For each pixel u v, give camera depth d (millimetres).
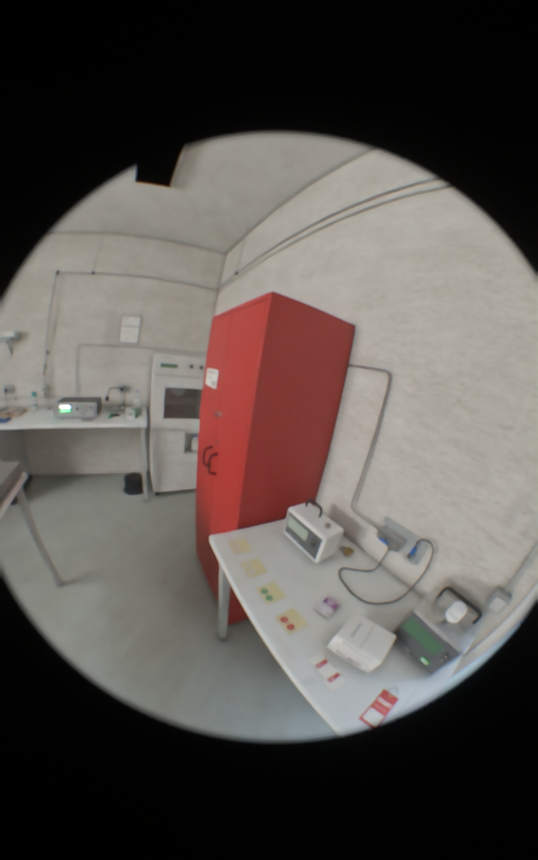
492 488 470
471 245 412
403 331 702
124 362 2234
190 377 2135
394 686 310
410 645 393
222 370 1020
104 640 779
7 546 944
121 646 794
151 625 1009
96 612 929
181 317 2400
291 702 703
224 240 1989
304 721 587
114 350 2123
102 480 2340
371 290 793
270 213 1435
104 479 2372
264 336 694
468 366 525
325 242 974
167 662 810
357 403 902
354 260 839
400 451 743
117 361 2185
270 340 709
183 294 2304
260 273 1586
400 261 656
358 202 675
